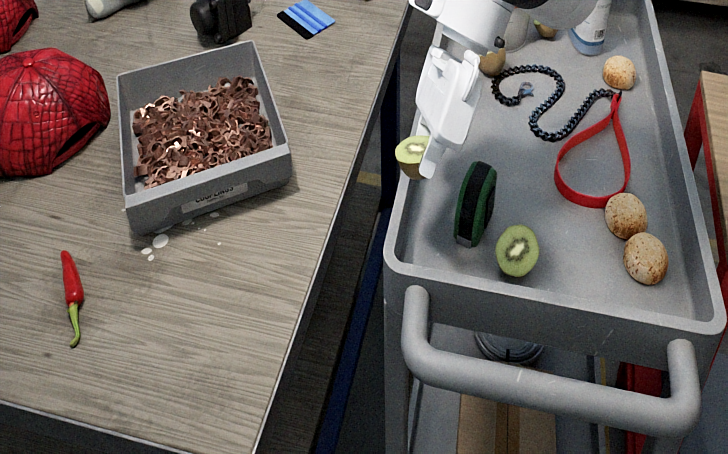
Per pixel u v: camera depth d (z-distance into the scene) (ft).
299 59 3.651
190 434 2.084
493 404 4.056
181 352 2.296
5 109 2.792
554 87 3.609
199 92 3.313
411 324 2.276
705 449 3.920
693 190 2.776
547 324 2.392
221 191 2.752
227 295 2.478
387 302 2.555
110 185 2.889
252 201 2.841
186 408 2.147
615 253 2.748
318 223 2.757
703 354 2.312
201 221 2.748
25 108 2.816
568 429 4.356
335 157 3.063
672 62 8.469
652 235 2.696
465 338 4.845
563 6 2.180
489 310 2.418
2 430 4.032
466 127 2.235
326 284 4.906
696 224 2.632
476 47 2.445
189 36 3.794
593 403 2.070
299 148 3.103
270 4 4.088
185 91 3.269
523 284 2.618
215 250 2.636
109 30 3.818
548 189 3.019
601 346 2.392
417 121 3.067
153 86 3.244
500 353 4.643
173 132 3.031
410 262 2.684
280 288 2.508
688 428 2.043
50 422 2.136
